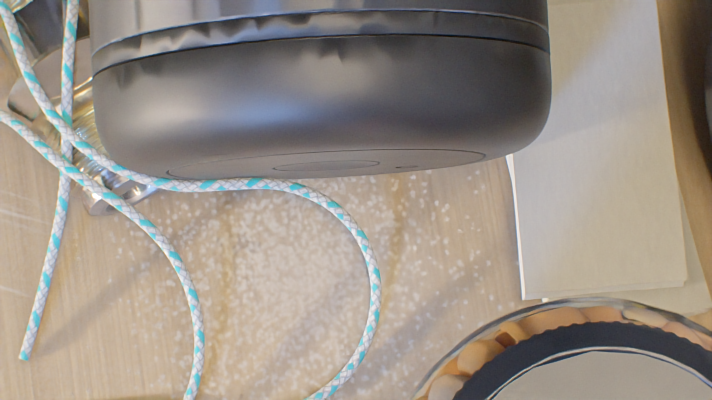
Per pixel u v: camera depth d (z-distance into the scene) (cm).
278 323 48.9
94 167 46.8
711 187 48.8
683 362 28.6
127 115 40.4
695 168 49.0
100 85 41.7
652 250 46.1
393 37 38.4
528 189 46.6
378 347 48.6
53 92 46.9
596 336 28.8
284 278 49.2
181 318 49.1
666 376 28.6
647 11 47.3
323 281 49.1
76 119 47.0
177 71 39.1
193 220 49.6
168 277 49.4
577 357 28.8
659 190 46.4
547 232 46.4
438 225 49.2
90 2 42.5
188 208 49.7
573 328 28.9
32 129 48.3
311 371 48.6
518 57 40.6
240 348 48.9
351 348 48.7
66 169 46.6
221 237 49.5
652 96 46.9
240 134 38.8
